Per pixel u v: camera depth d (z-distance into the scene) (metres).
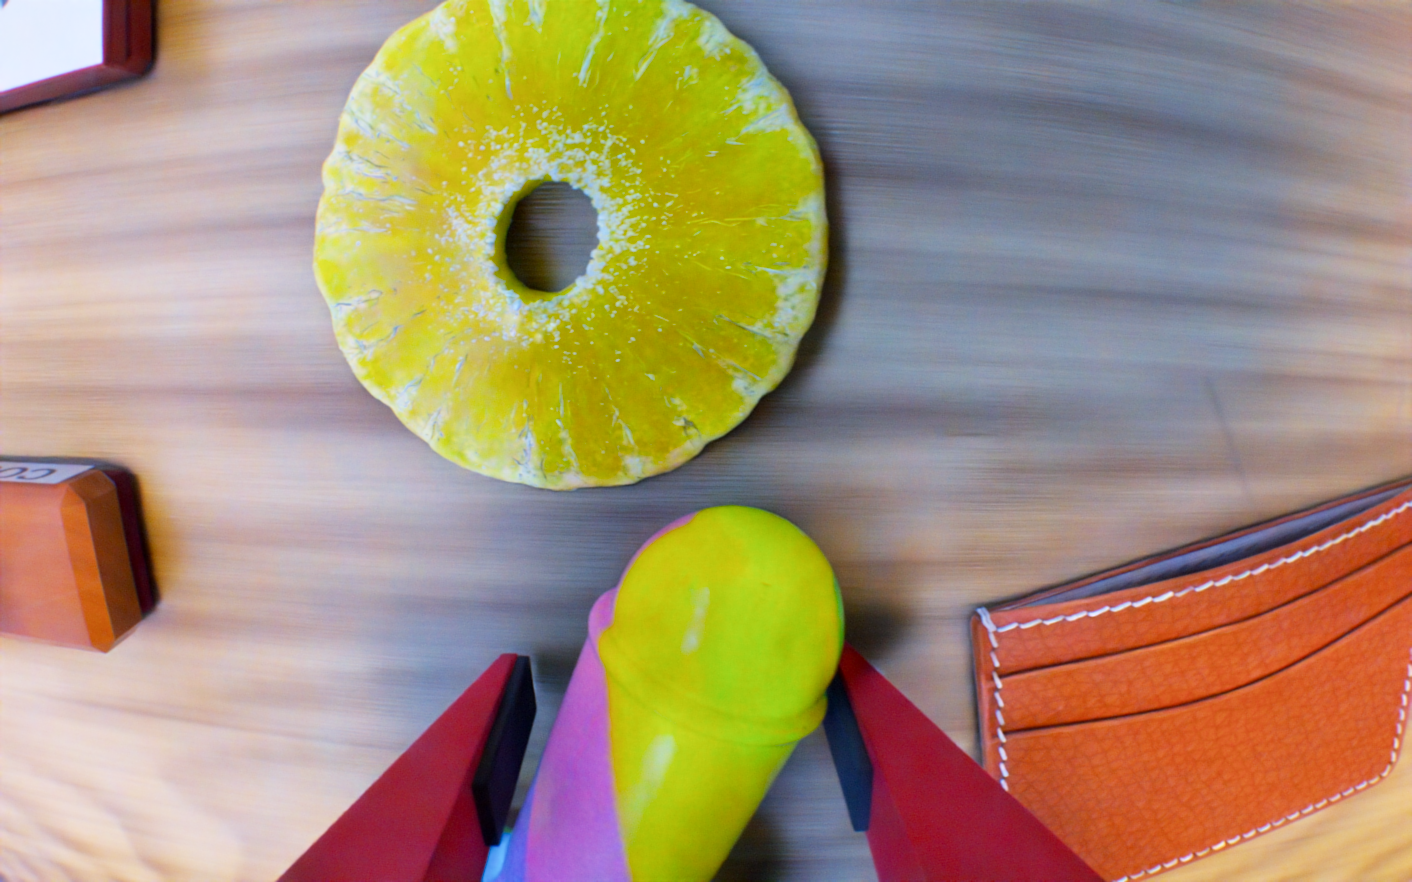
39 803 0.136
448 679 0.126
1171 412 0.115
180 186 0.105
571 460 0.108
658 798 0.092
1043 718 0.123
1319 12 0.099
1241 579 0.112
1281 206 0.107
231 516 0.118
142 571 0.119
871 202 0.107
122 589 0.111
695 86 0.096
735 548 0.093
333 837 0.073
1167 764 0.126
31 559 0.101
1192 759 0.126
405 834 0.075
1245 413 0.115
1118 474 0.118
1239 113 0.103
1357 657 0.122
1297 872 0.143
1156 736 0.124
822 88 0.104
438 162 0.097
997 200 0.107
